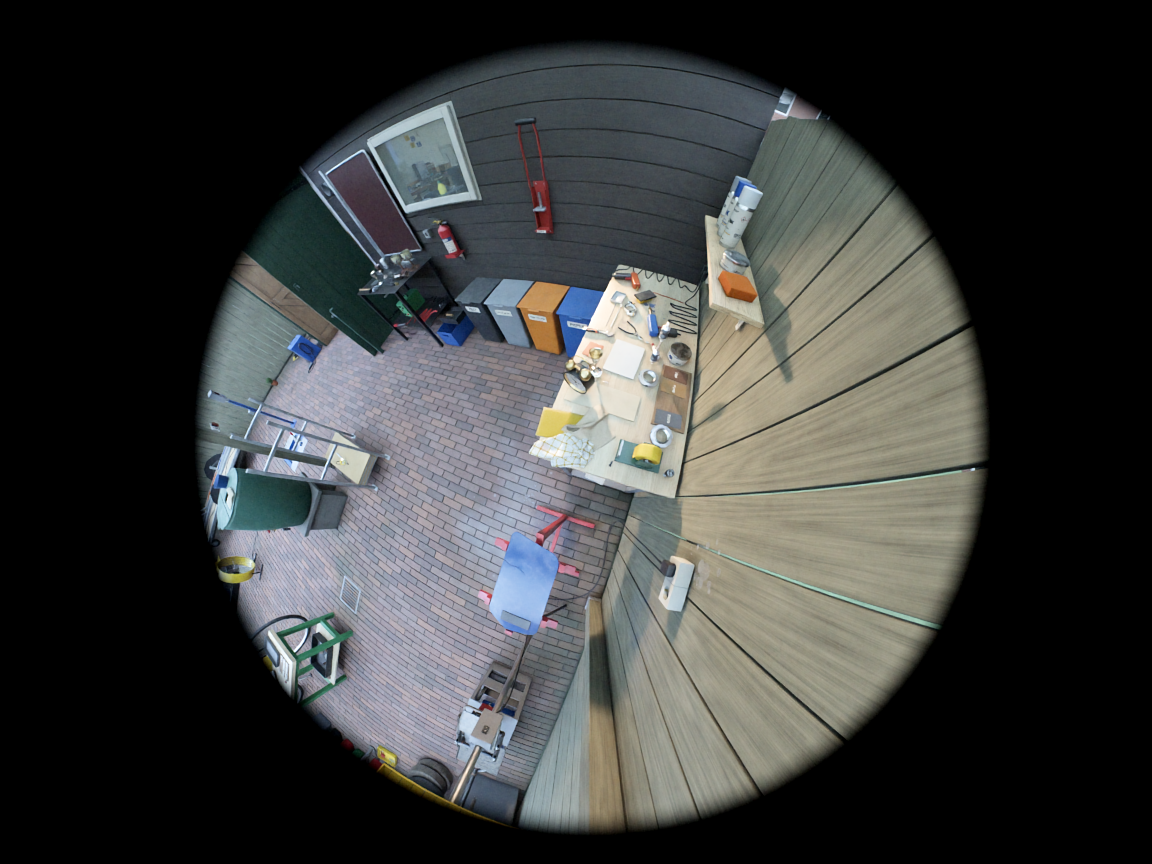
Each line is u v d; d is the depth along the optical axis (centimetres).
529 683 106.1
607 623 96.2
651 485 74.5
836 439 20.5
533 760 82.4
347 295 141.8
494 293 152.1
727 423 54.0
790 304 33.6
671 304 102.8
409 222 110.3
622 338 95.2
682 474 76.8
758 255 47.7
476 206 100.3
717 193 67.7
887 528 11.3
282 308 132.6
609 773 23.4
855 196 13.6
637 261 122.4
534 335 179.3
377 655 103.8
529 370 193.5
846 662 9.1
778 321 37.5
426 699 95.7
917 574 7.1
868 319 16.1
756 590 25.6
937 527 6.8
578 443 76.8
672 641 39.9
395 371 195.6
